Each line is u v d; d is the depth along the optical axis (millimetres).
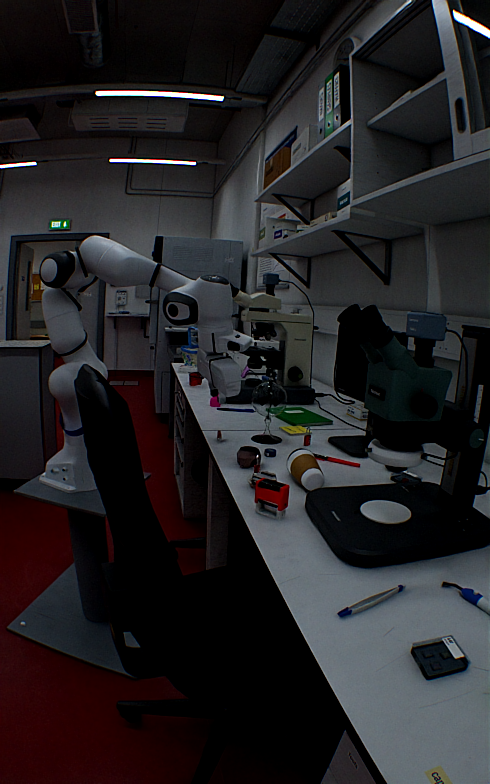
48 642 1202
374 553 607
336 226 1494
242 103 3327
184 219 6263
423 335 659
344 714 337
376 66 1150
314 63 2162
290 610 514
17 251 5812
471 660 390
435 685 360
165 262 3824
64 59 3145
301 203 2538
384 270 1675
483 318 1051
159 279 1174
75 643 1230
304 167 1819
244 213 4212
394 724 313
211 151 6108
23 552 1746
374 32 951
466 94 670
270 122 3284
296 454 962
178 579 592
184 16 2634
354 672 396
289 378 1778
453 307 1276
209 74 3830
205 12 2582
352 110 1176
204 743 901
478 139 671
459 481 729
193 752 862
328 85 1415
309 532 729
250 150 3996
